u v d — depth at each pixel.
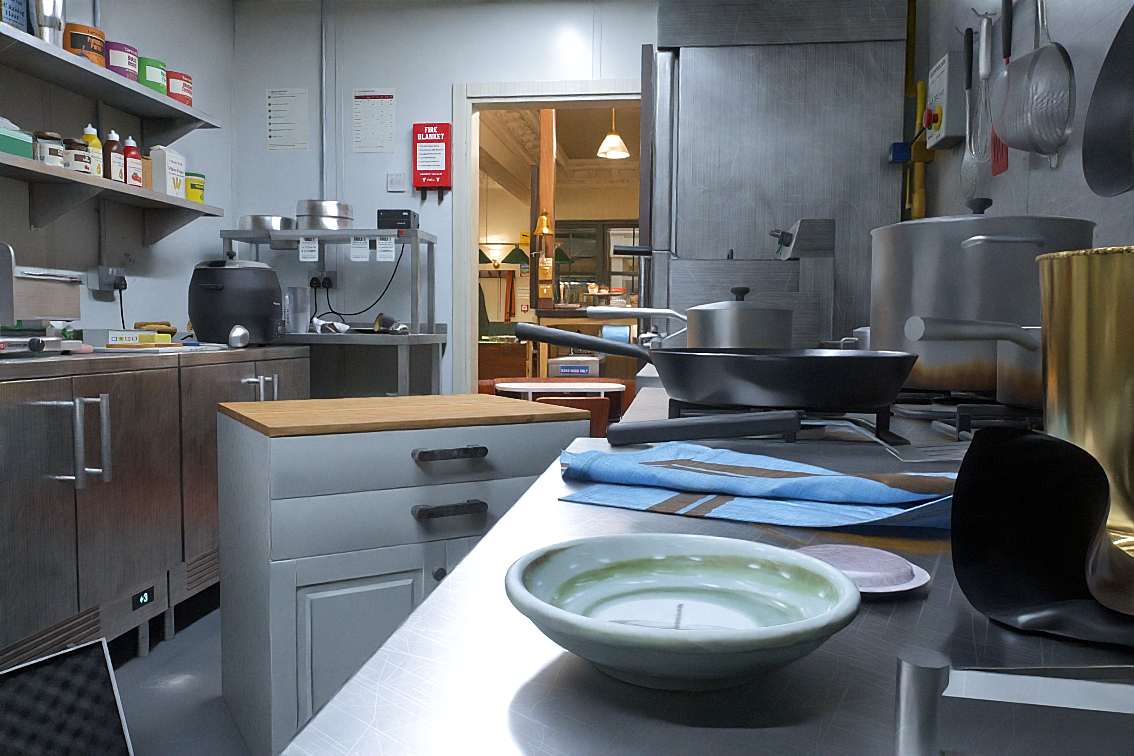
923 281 1.028
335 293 4.102
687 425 0.642
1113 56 1.114
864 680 0.224
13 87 2.746
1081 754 0.161
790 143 2.231
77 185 2.807
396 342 3.472
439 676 0.224
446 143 3.940
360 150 4.039
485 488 1.965
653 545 0.281
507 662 0.233
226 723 2.121
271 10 4.054
